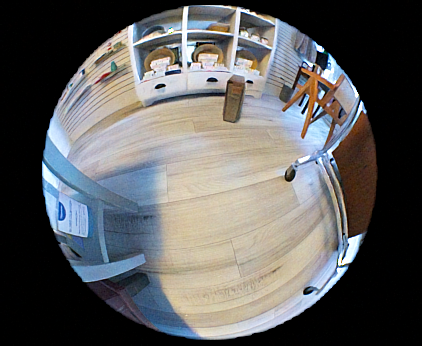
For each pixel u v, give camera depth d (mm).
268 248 281
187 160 454
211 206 363
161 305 118
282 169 457
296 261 227
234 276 232
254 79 702
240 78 448
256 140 545
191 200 370
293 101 632
